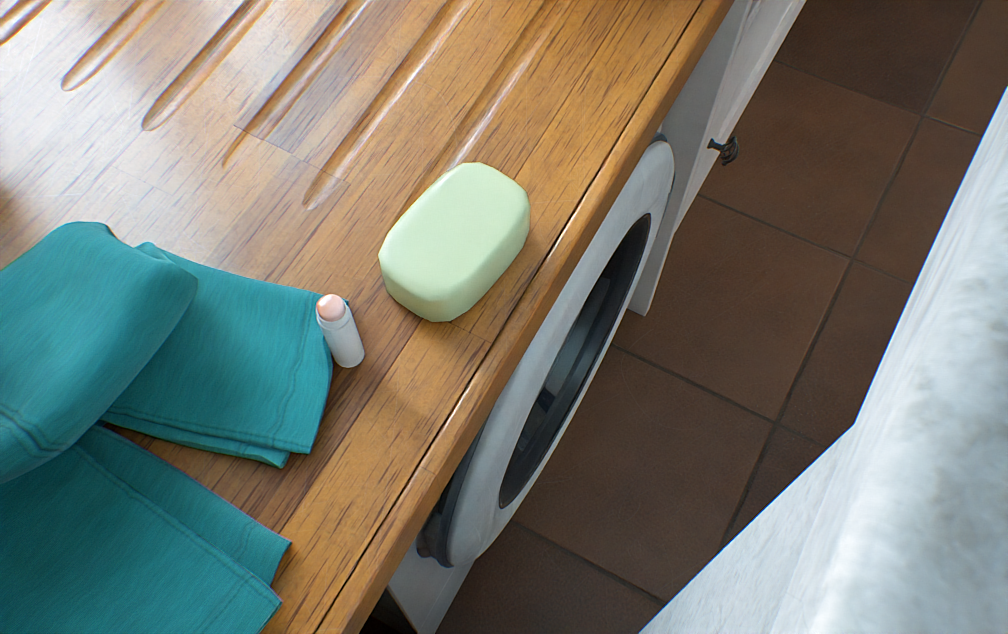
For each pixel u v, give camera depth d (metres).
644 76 0.577
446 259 0.484
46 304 0.459
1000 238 0.108
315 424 0.468
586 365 1.164
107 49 0.578
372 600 0.467
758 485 1.421
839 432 1.459
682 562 1.371
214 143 0.551
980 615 0.089
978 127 1.705
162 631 0.428
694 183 1.258
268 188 0.538
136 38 0.581
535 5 0.599
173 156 0.546
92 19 0.586
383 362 0.494
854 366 1.507
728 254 1.592
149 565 0.439
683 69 0.590
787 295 1.560
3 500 0.452
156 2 0.595
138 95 0.564
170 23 0.587
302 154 0.549
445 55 0.582
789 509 0.245
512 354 0.506
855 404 1.480
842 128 1.704
